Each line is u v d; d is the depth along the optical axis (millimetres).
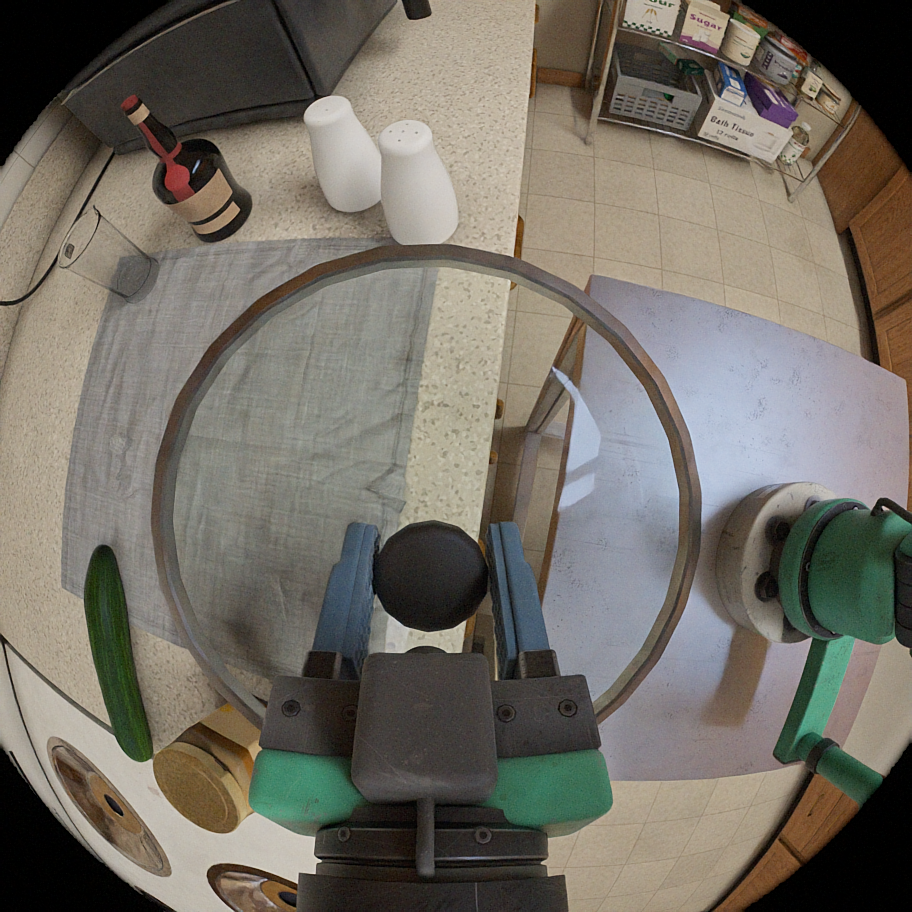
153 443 297
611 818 1030
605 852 1010
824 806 674
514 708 87
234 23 182
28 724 287
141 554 288
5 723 234
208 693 273
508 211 294
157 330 309
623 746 325
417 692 74
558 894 51
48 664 290
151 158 345
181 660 278
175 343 306
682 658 330
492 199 296
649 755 321
